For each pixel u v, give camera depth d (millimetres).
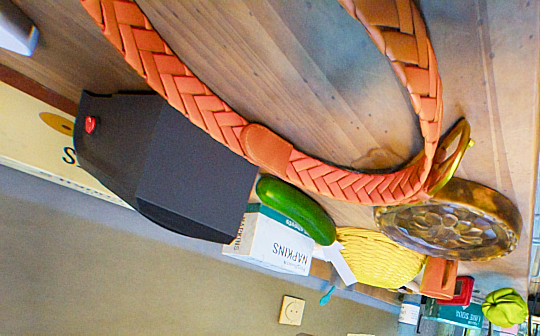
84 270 401
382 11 116
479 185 279
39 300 369
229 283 593
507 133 208
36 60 236
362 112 218
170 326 510
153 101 220
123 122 234
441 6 136
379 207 327
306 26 160
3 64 251
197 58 199
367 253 512
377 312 1186
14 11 186
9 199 335
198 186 243
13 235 342
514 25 138
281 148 266
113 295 433
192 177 237
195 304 541
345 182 288
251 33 171
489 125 204
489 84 172
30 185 346
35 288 364
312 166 284
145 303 471
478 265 579
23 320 360
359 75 185
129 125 230
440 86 162
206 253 542
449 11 138
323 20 155
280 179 368
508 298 528
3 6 181
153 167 213
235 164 264
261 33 170
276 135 262
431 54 145
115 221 420
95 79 245
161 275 483
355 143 258
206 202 253
